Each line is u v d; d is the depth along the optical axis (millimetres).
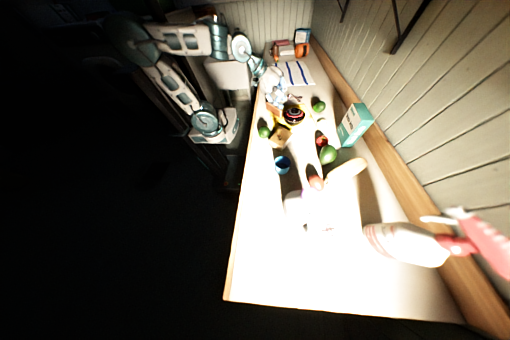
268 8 1531
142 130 2252
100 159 1907
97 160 1899
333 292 335
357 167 474
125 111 2449
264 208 472
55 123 2589
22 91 2346
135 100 1822
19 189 1687
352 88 751
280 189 511
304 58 1333
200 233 1232
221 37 343
